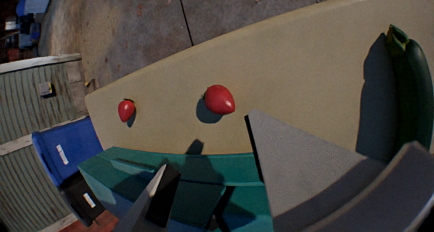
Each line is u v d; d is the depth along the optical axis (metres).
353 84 0.091
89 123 1.205
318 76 0.103
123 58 1.258
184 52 0.149
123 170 0.128
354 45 0.087
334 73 0.097
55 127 1.038
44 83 1.116
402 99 0.057
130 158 0.161
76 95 1.535
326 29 0.096
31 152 0.763
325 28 0.096
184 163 0.130
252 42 0.120
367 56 0.083
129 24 1.174
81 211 0.698
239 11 0.819
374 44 0.079
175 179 0.064
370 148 0.085
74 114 1.452
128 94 0.191
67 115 1.354
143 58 1.151
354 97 0.091
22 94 0.850
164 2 1.004
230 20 0.847
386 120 0.077
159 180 0.059
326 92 0.102
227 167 0.108
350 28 0.087
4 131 0.502
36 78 1.062
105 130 0.244
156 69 0.163
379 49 0.077
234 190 0.085
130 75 0.187
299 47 0.106
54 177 0.649
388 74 0.075
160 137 0.178
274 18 0.113
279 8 0.733
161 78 0.162
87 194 0.866
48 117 1.113
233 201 0.075
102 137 0.258
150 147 0.191
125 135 0.213
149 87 0.172
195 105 0.150
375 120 0.083
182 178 0.107
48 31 2.812
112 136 0.235
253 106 0.127
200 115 0.149
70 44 1.864
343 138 0.097
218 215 0.097
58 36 2.231
